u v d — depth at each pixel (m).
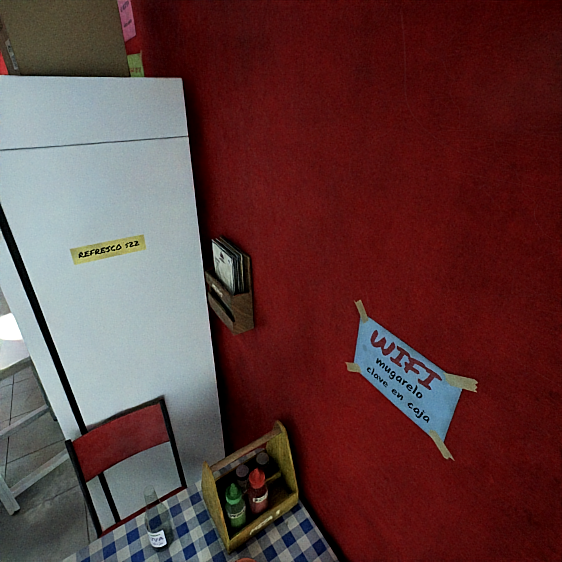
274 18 0.625
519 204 0.359
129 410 1.283
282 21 0.608
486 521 0.498
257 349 1.105
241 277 1.019
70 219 0.937
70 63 0.897
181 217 1.100
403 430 0.603
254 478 0.932
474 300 0.429
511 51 0.333
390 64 0.447
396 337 0.561
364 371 0.655
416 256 0.489
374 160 0.510
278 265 0.846
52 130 0.842
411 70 0.425
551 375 0.374
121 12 1.494
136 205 1.013
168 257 1.130
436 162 0.427
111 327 1.119
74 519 1.692
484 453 0.472
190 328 1.284
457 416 0.495
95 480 1.326
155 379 1.290
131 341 1.177
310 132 0.619
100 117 0.882
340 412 0.768
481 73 0.360
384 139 0.485
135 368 1.226
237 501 0.897
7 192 0.843
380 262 0.552
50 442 2.052
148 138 0.961
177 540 0.963
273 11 0.623
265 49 0.672
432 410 0.532
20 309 0.958
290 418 1.016
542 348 0.375
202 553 0.936
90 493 1.338
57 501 1.765
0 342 1.605
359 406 0.700
